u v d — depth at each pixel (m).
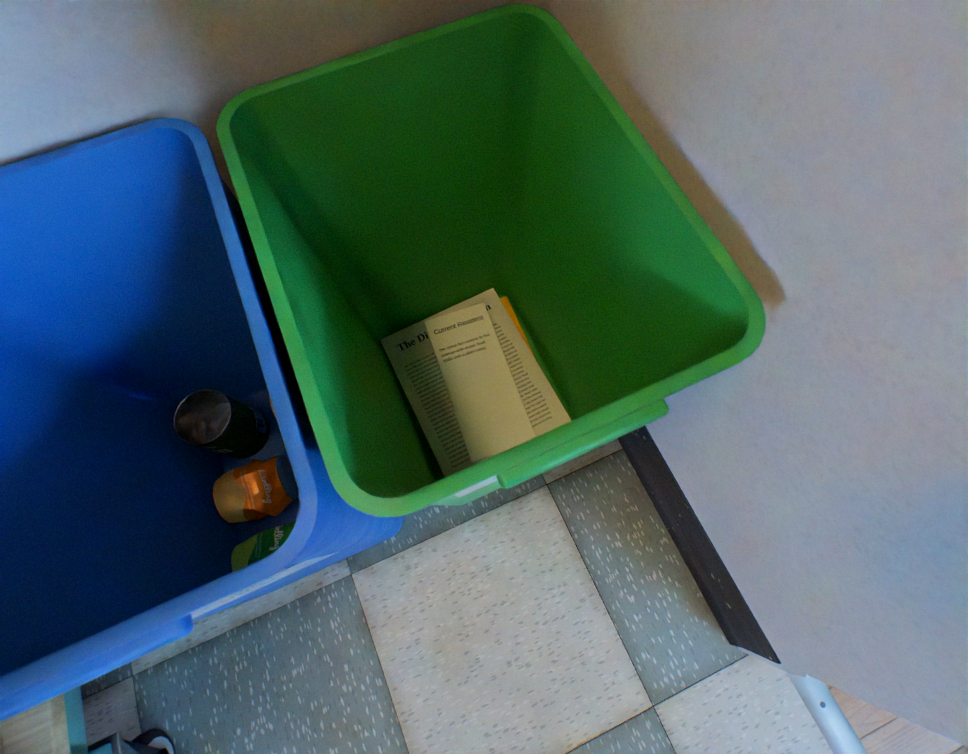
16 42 0.293
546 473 0.674
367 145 0.423
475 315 0.721
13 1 0.276
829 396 0.297
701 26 0.278
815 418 0.316
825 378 0.295
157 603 0.464
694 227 0.301
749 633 0.539
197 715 0.585
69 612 0.377
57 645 0.356
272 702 0.587
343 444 0.272
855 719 0.568
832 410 0.299
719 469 0.461
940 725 0.322
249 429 0.638
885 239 0.228
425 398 0.681
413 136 0.435
